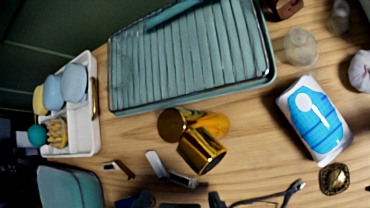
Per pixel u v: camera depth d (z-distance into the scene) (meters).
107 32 0.515
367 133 0.200
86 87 0.473
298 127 0.208
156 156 0.369
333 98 0.233
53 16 0.395
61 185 0.417
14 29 0.387
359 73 0.186
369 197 0.180
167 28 0.386
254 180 0.277
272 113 0.276
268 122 0.278
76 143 0.510
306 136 0.202
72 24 0.445
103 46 0.493
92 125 0.436
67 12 0.397
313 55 0.252
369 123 0.200
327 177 0.219
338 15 0.233
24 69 0.612
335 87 0.232
